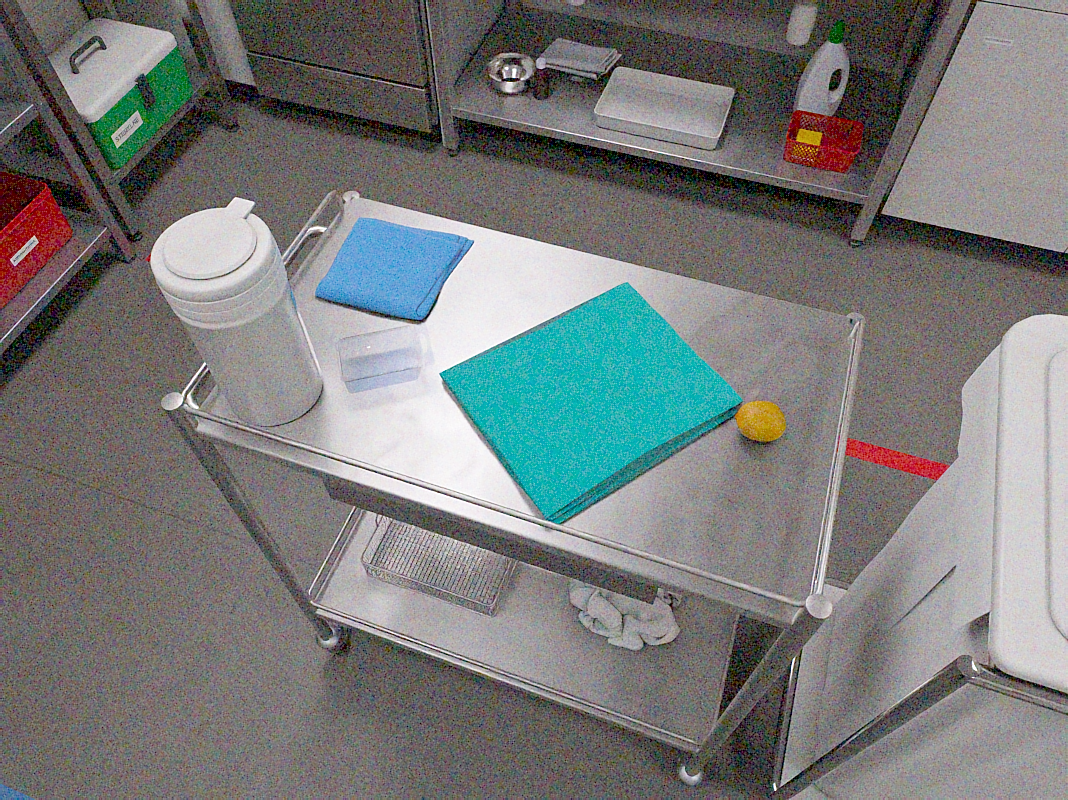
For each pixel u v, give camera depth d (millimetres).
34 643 1671
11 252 1983
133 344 2122
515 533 872
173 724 1576
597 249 2302
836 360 999
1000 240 2244
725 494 894
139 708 1595
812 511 881
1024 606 752
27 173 2245
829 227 2341
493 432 921
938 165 2057
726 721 1112
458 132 2495
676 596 1440
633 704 1356
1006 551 784
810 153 2183
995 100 1883
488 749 1543
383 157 2544
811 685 1494
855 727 1218
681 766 1433
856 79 2446
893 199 2176
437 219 1151
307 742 1554
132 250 2283
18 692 1615
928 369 2045
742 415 912
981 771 1042
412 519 1003
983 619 870
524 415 934
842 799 1352
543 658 1401
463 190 2451
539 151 2552
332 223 1149
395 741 1553
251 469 1902
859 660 1291
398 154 2551
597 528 873
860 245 2298
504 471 914
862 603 1368
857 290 2201
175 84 2353
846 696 1324
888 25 2389
